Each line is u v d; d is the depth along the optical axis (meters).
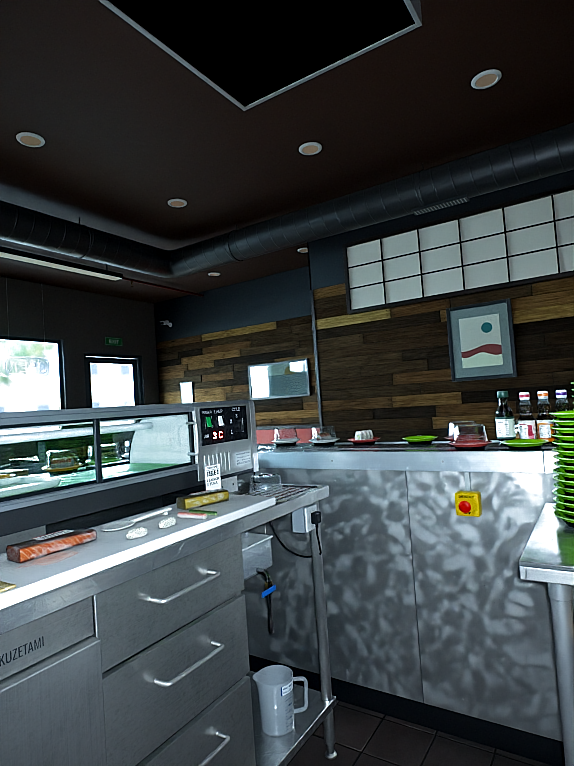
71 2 2.033
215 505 1.441
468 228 3.960
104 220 4.330
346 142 3.292
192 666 1.191
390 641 1.879
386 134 3.226
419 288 4.179
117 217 4.283
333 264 4.685
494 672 1.676
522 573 1.058
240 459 1.787
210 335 7.132
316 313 4.794
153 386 7.632
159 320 7.702
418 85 2.736
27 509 1.126
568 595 1.049
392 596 1.874
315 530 1.756
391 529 1.876
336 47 1.991
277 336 6.487
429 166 3.723
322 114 2.951
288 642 2.132
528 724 1.619
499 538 1.666
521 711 1.630
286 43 1.950
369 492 1.925
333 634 2.012
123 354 7.200
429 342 4.187
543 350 3.717
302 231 4.105
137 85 2.576
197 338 7.264
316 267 4.786
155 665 1.150
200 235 4.868
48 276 5.911
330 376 4.713
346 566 1.980
